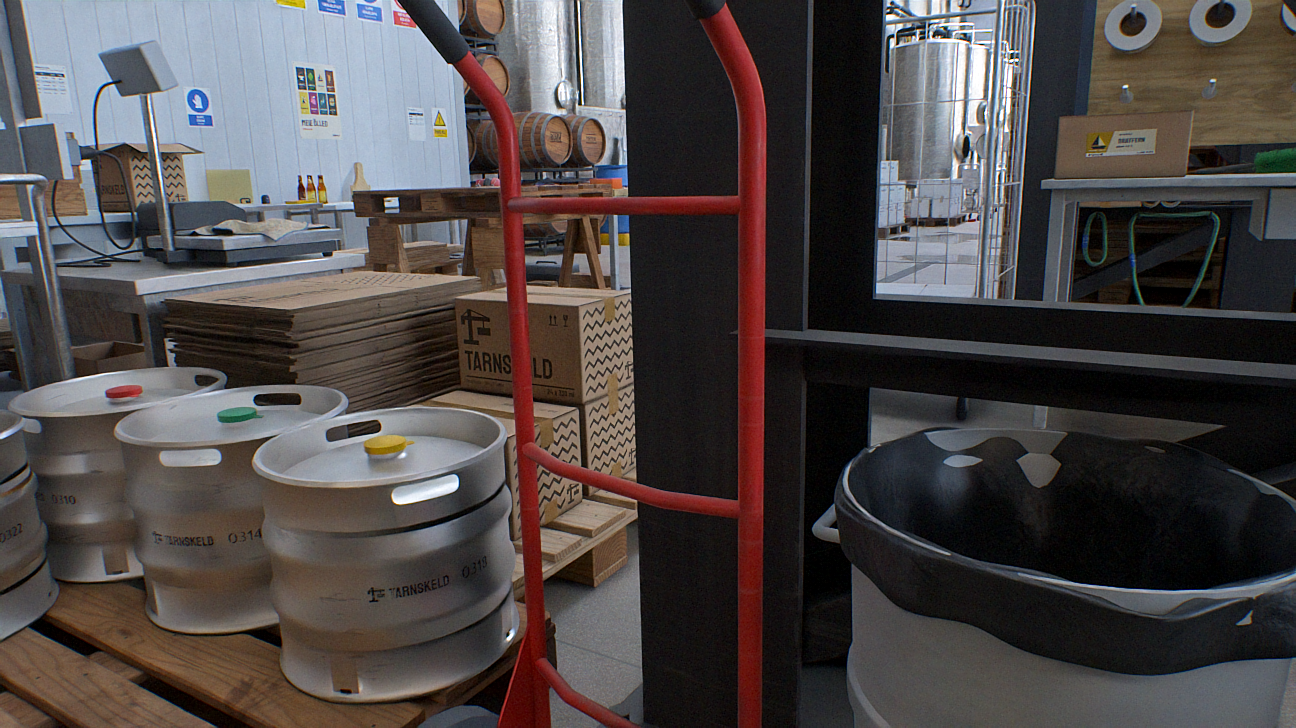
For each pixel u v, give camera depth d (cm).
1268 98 281.4
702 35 110.3
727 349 118.0
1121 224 457.6
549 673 107.5
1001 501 99.9
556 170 1025.6
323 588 125.7
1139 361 89.6
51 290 206.4
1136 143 262.2
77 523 167.7
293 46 666.4
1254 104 283.7
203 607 149.2
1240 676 64.8
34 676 138.9
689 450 124.8
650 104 116.4
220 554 147.2
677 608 132.2
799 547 118.7
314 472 135.7
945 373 104.0
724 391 119.6
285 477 123.1
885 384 108.2
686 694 134.8
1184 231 428.8
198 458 147.2
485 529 133.5
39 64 518.5
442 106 808.6
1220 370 84.8
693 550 128.2
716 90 110.9
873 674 80.8
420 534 125.7
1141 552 92.9
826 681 150.7
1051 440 98.8
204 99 608.9
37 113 219.1
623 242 1149.2
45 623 177.5
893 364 107.1
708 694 132.5
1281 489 89.7
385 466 135.6
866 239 136.7
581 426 206.1
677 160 116.0
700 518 126.3
